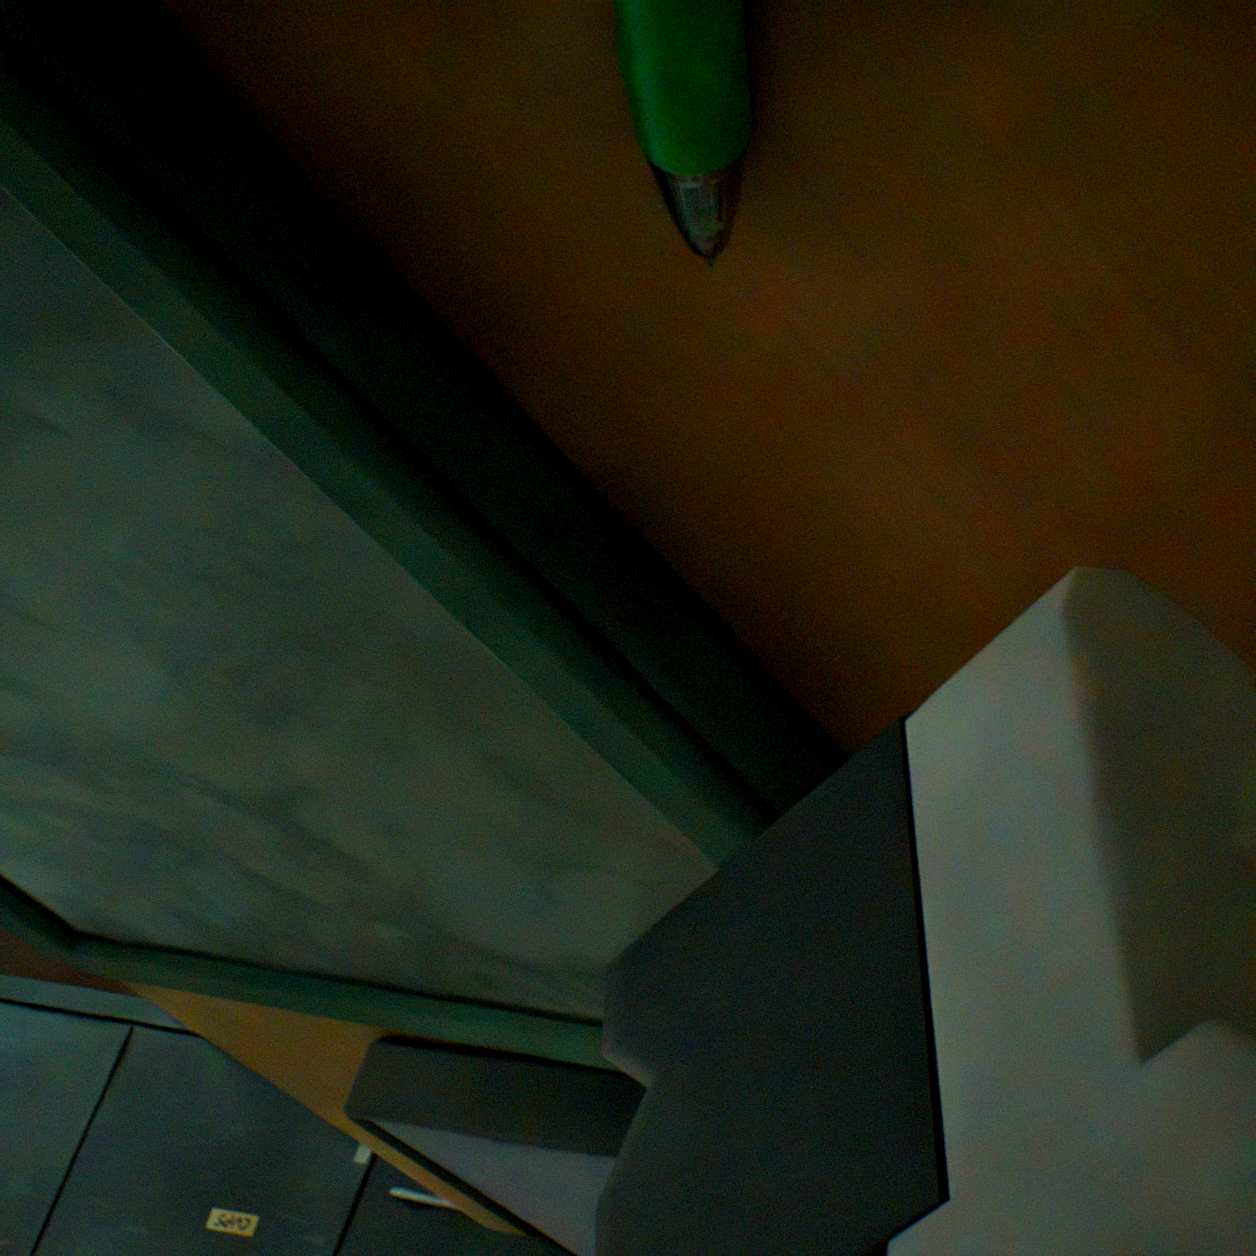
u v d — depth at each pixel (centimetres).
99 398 27.7
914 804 6.4
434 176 24.8
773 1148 6.0
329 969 42.4
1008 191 22.1
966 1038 5.7
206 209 24.5
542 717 30.8
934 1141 5.6
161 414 27.5
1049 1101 5.4
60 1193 348.7
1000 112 21.2
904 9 20.6
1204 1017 5.5
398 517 27.0
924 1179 5.6
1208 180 21.1
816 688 31.3
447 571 27.7
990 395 24.7
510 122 23.7
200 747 35.7
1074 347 23.6
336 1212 323.7
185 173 24.3
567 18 22.1
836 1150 5.9
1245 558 25.6
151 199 24.0
